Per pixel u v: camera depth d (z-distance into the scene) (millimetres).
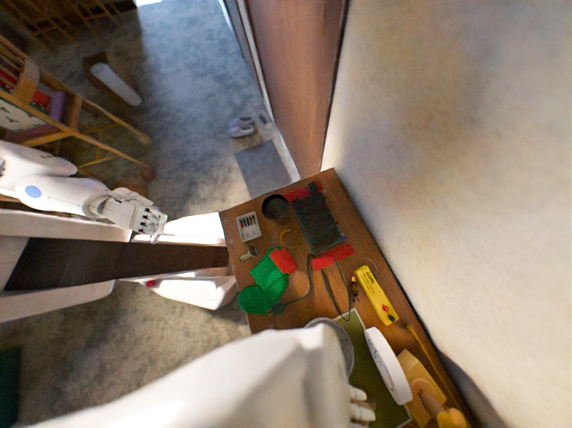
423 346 360
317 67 363
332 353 130
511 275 165
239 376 75
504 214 150
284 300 396
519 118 119
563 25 91
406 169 239
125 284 1101
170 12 2017
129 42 1870
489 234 169
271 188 1270
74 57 1823
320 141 502
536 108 110
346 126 347
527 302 161
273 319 385
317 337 135
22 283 280
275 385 73
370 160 314
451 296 255
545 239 131
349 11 223
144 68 1731
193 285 730
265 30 618
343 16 226
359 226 443
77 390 940
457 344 287
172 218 1228
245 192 1270
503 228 155
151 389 91
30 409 922
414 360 323
